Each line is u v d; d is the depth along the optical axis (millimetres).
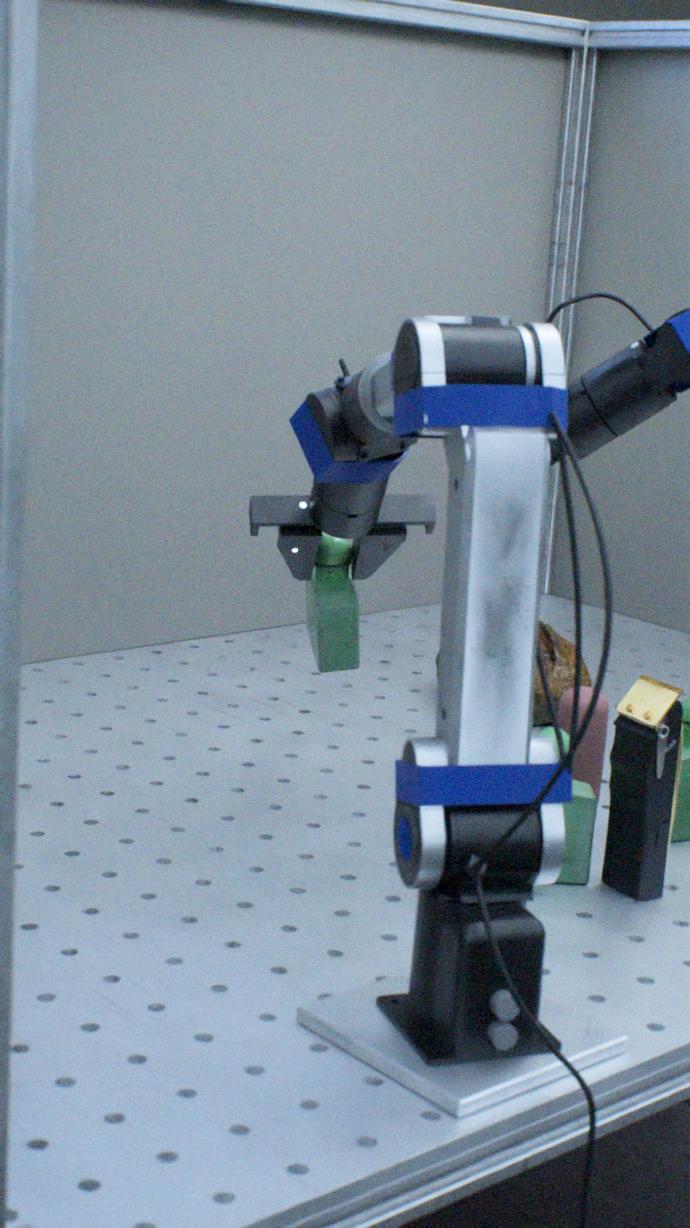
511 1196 2423
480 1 2505
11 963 817
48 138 1827
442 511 2305
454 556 1103
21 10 721
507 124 2236
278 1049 1139
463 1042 1110
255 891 1382
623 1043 1161
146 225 1925
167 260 1952
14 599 778
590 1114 1083
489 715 1109
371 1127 1054
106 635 2005
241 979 1233
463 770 1109
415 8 2071
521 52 2225
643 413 1471
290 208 2045
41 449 1899
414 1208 1056
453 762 1112
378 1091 1096
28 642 1940
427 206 2179
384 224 2141
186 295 1978
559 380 1123
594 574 2370
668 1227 2375
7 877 806
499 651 1104
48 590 1942
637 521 2308
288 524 1487
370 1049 1124
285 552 1527
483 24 2135
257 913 1342
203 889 1379
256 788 1607
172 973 1235
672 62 2195
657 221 2236
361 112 2082
